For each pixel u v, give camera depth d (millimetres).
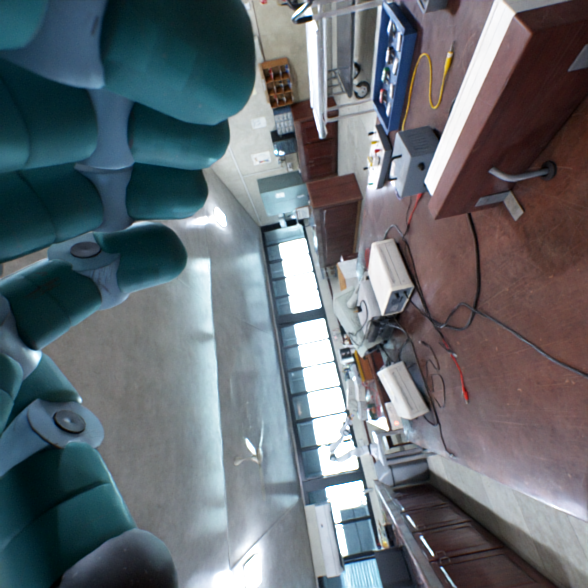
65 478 62
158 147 60
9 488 59
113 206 72
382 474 4763
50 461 64
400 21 689
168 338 3292
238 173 6958
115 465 2147
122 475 2191
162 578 56
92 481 64
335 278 8074
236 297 5951
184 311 3848
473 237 635
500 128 373
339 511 6267
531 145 413
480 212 602
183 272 4090
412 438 1634
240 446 4510
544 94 339
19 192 54
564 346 467
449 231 741
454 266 755
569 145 387
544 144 416
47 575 50
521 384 594
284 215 8725
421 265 967
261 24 4442
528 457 624
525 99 340
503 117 358
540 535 2122
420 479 4765
